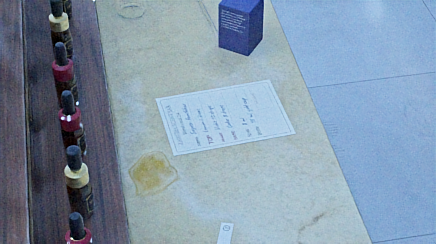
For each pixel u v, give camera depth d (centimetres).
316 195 93.6
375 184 221.6
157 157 98.1
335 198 93.2
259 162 97.4
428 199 217.6
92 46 109.0
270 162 97.4
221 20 110.3
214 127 101.8
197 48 113.5
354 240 88.8
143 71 109.9
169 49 113.4
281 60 111.5
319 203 92.7
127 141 100.1
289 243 88.6
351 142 233.5
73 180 83.0
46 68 105.6
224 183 95.0
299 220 90.9
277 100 105.4
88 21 113.0
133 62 111.3
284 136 100.7
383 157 229.0
